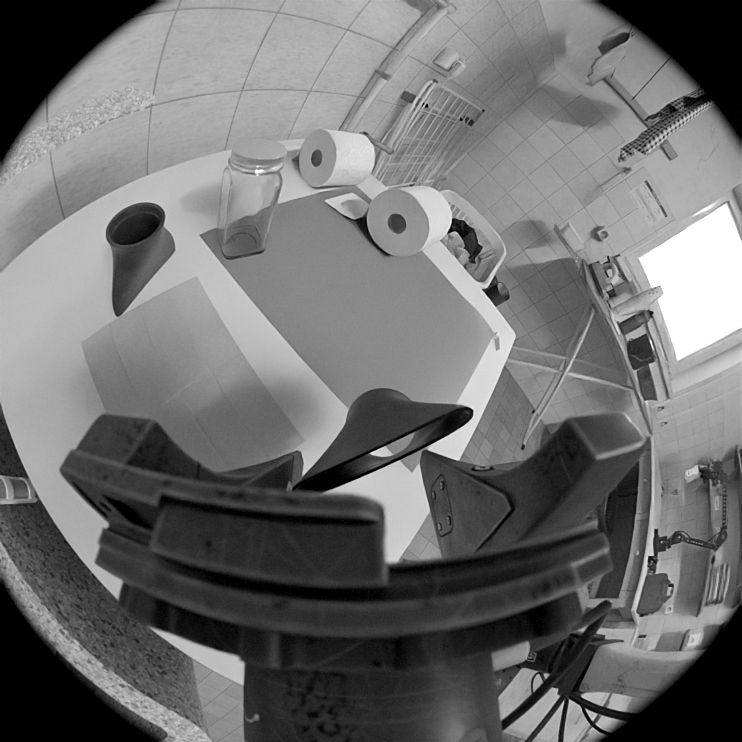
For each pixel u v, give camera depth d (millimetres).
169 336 185
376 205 297
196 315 202
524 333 1678
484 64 443
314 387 240
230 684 470
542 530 51
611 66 258
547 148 909
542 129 850
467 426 317
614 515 1519
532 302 1520
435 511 120
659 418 1267
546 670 158
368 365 275
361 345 279
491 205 1305
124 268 136
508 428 1715
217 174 255
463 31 275
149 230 160
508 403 1799
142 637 118
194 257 215
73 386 126
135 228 145
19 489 75
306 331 252
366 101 410
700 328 900
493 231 1114
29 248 98
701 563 570
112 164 180
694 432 1065
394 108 530
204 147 302
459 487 93
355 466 156
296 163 329
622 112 504
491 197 1273
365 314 294
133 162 211
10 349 83
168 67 113
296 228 287
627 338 1218
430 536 1172
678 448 1214
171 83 142
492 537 68
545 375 1752
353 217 329
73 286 138
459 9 191
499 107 804
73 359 130
